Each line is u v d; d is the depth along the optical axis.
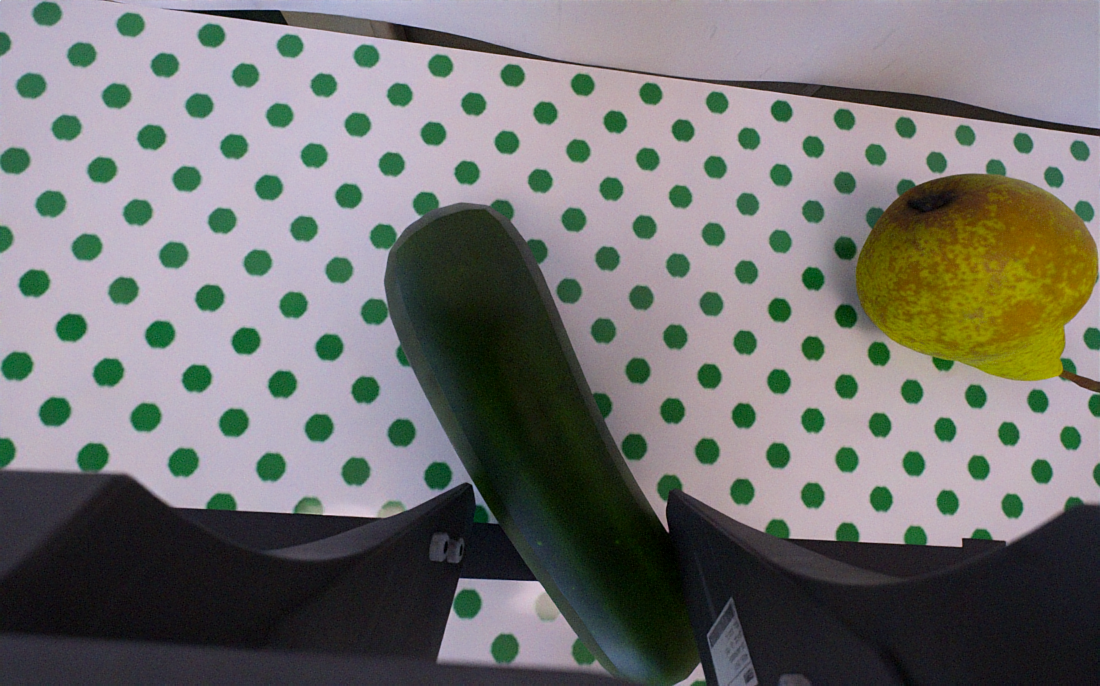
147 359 0.150
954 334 0.137
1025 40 0.159
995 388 0.180
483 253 0.110
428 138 0.168
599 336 0.166
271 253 0.158
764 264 0.176
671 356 0.168
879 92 0.412
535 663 0.152
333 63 0.168
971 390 0.178
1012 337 0.132
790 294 0.175
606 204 0.172
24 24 0.158
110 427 0.147
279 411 0.152
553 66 0.176
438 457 0.156
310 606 0.058
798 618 0.064
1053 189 0.193
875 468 0.171
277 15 0.373
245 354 0.153
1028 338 0.133
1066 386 0.183
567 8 0.153
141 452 0.147
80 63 0.159
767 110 0.183
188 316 0.153
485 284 0.109
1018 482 0.176
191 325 0.153
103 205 0.154
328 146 0.164
